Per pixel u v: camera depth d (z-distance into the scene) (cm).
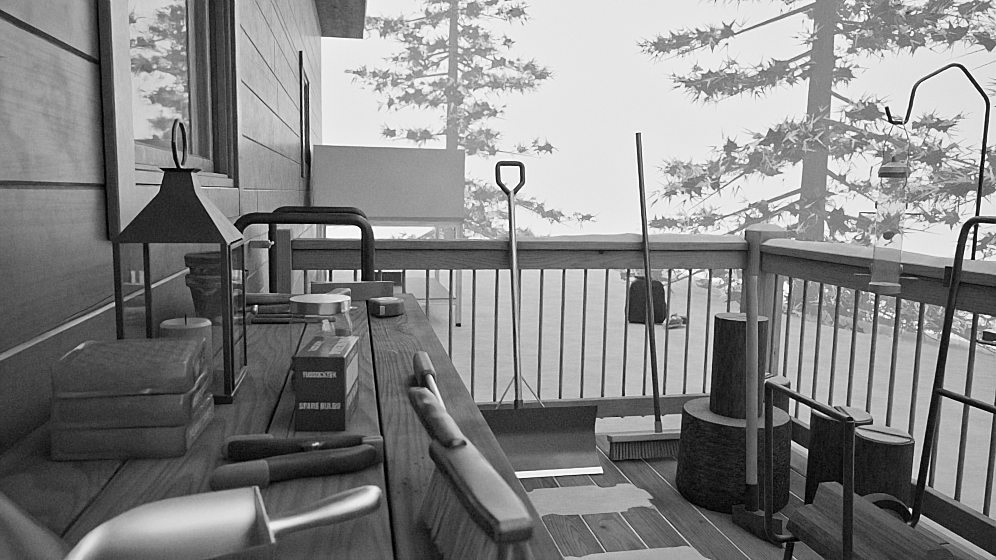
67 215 95.6
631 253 319.2
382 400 90.3
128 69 115.3
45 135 88.8
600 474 284.0
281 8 379.0
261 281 292.3
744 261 330.6
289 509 58.9
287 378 104.2
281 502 60.2
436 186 579.8
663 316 623.6
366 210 570.2
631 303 625.2
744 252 330.1
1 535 45.3
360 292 173.2
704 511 252.2
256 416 83.0
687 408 266.9
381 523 56.8
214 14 215.7
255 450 68.5
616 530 236.6
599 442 320.8
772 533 195.8
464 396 92.7
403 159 571.5
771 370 322.3
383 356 114.4
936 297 224.8
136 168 128.9
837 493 194.5
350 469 66.2
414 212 578.5
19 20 82.2
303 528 51.9
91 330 104.0
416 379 100.7
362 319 147.2
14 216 80.7
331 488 63.3
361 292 173.3
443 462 54.6
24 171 83.1
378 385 97.4
